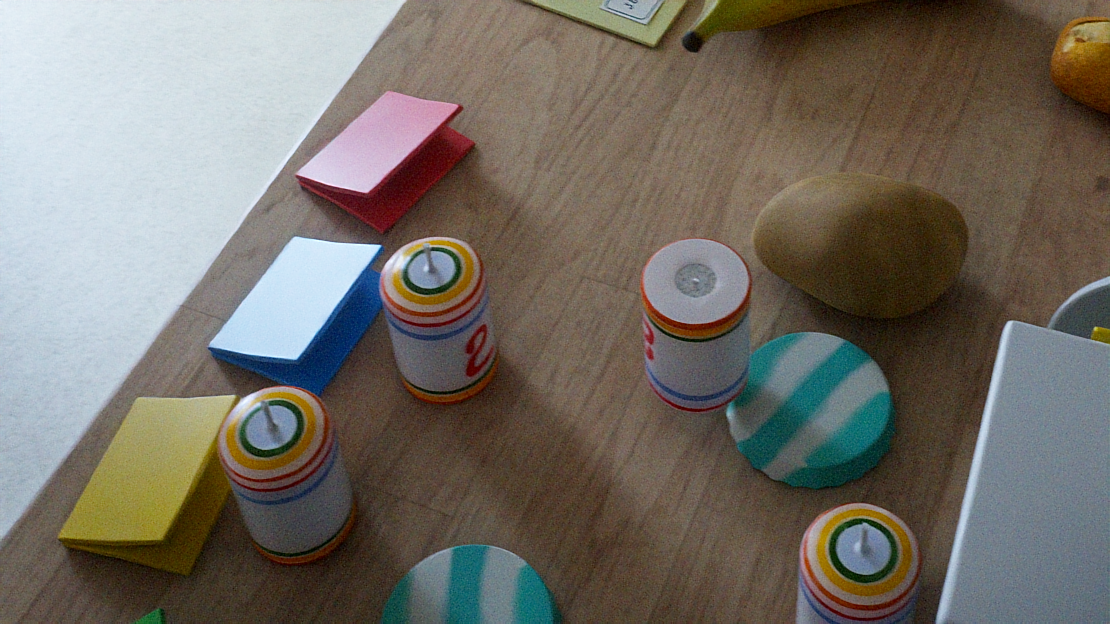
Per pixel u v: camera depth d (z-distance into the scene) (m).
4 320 1.808
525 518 0.618
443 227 0.719
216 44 2.114
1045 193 0.726
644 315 0.607
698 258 0.609
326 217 0.725
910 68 0.783
